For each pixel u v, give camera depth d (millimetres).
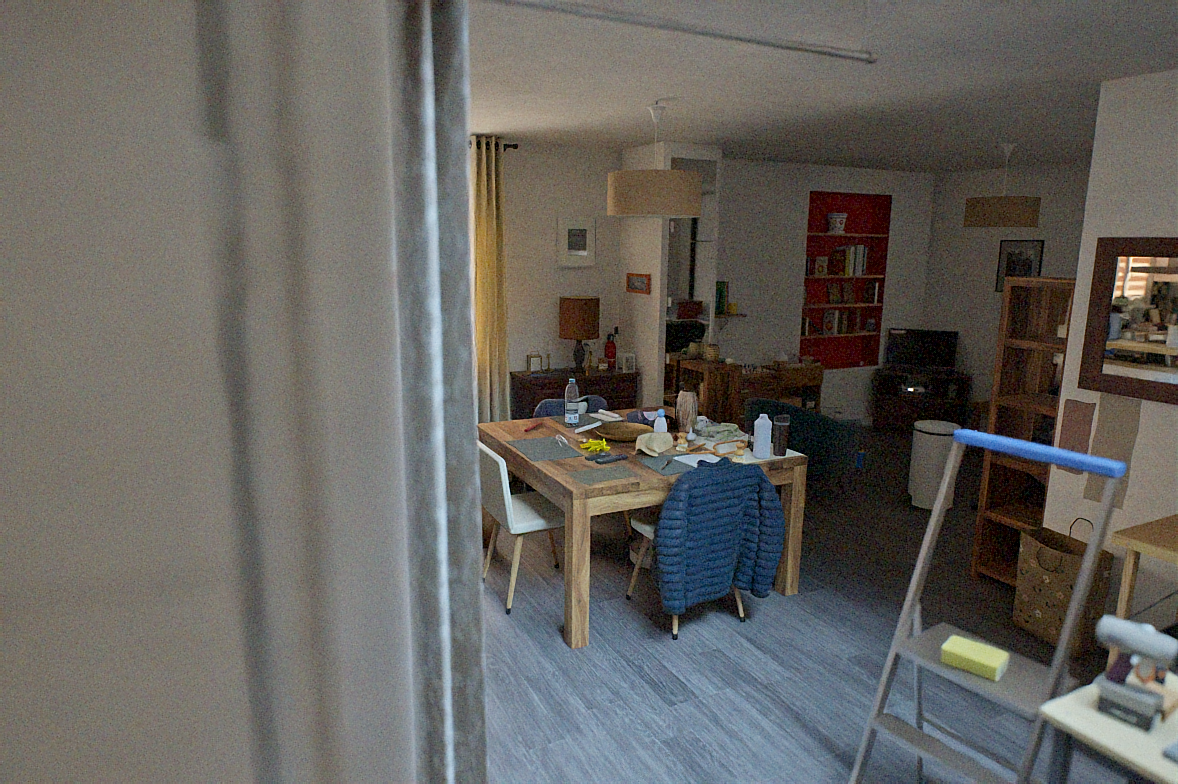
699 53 2933
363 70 476
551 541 4207
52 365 388
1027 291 3961
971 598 3957
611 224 6020
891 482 5913
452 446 1943
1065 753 1660
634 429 4280
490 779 2581
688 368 5667
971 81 3344
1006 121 4371
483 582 4090
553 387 5571
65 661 414
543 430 4334
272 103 457
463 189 1699
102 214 386
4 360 377
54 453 395
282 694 525
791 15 2432
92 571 413
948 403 7257
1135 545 2786
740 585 3558
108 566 416
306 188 463
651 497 3472
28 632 403
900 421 7430
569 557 3368
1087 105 3842
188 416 422
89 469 404
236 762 469
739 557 3578
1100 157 3330
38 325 382
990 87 3461
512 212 5640
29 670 406
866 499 5508
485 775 1995
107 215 388
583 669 3263
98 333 395
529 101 3967
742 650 3429
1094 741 1580
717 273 6555
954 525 5004
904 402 7387
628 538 4731
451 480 1968
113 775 436
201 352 420
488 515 4520
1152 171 3148
